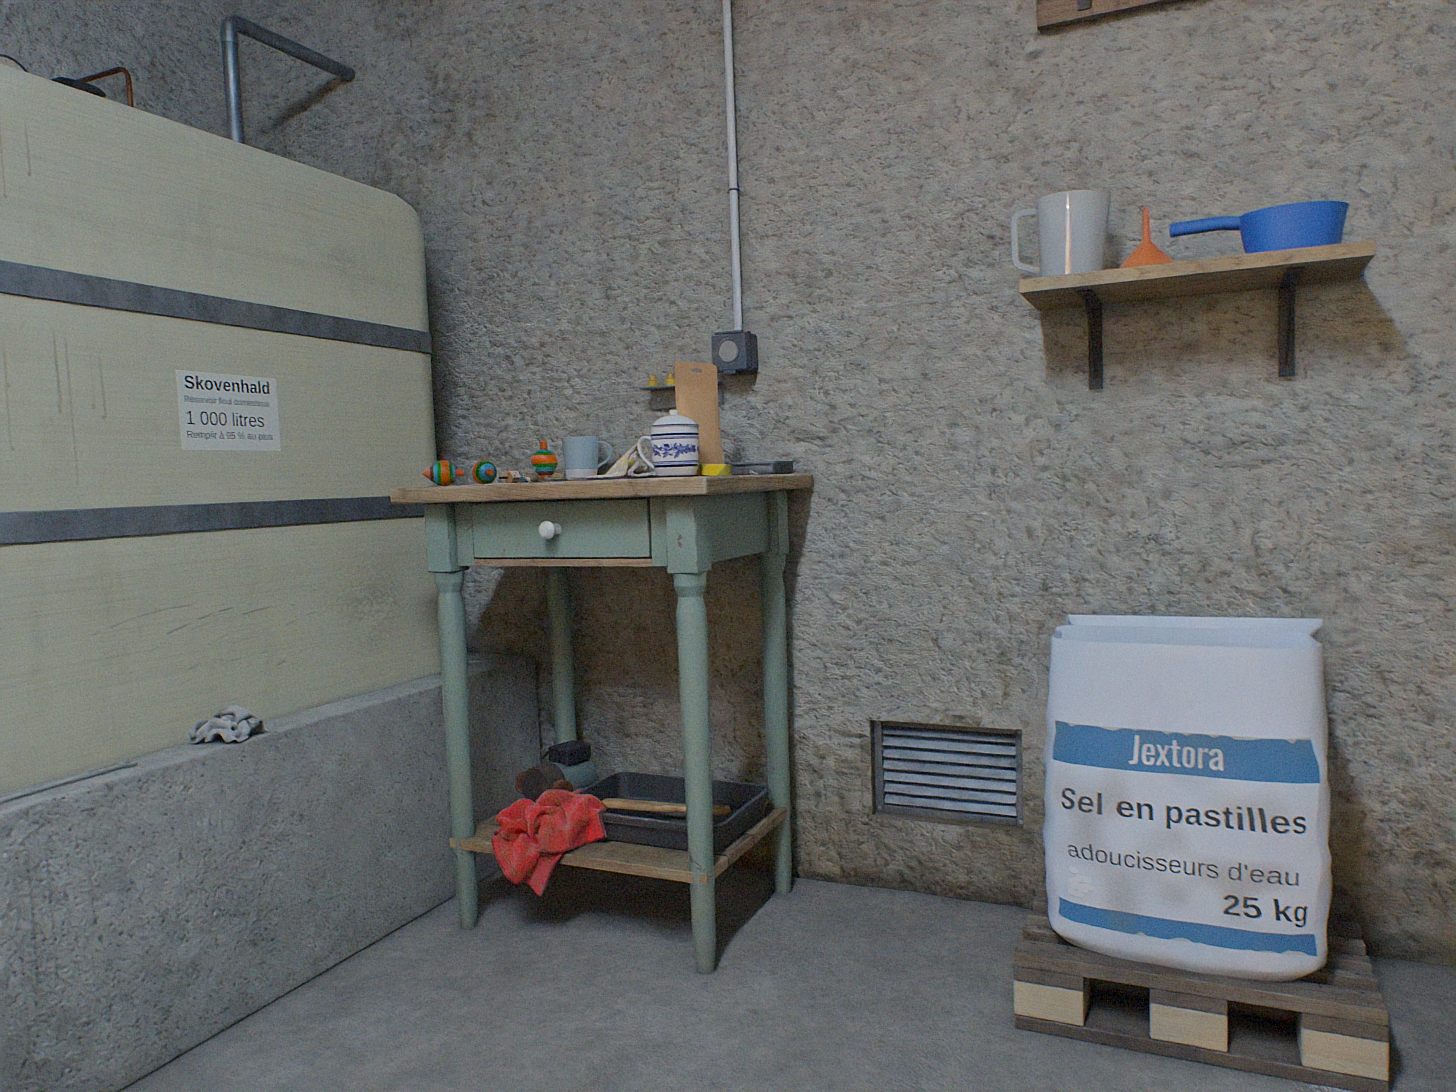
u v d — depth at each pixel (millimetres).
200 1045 1583
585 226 2255
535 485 1750
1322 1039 1371
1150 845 1455
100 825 1441
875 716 2055
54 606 1491
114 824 1460
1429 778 1675
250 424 1799
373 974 1795
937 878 2033
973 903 1997
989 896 1994
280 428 1859
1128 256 1799
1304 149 1678
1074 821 1509
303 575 1905
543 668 2393
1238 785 1401
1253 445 1742
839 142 1999
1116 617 1724
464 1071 1486
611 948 1862
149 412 1627
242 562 1784
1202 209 1746
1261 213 1564
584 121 2234
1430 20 1593
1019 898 1969
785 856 2068
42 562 1476
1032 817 1941
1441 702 1660
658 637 2260
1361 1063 1354
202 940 1587
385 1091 1444
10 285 1434
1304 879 1384
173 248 1666
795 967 1764
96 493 1548
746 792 2043
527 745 2355
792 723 2129
